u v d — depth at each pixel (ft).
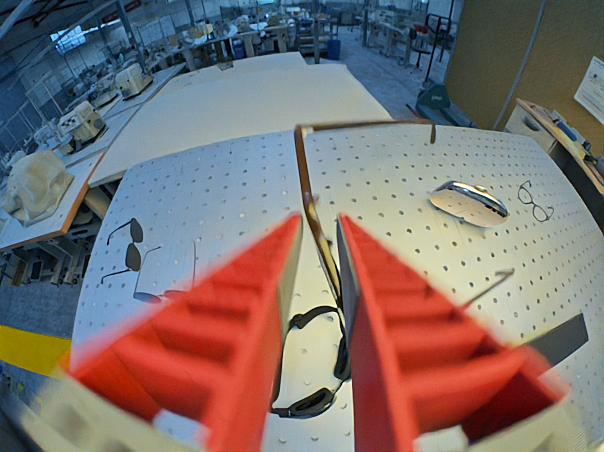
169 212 1.714
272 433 0.839
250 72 4.145
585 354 0.618
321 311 1.108
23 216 2.036
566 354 0.560
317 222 0.323
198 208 1.686
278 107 2.825
